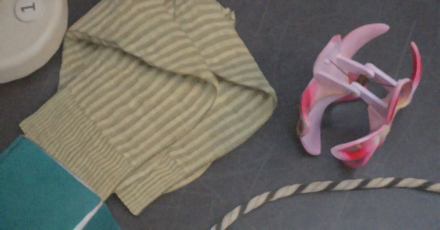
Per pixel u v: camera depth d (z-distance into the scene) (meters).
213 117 0.464
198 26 0.476
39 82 0.488
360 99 0.475
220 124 0.463
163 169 0.453
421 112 0.470
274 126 0.471
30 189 0.275
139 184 0.450
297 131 0.430
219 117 0.464
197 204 0.454
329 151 0.463
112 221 0.294
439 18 0.494
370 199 0.451
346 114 0.472
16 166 0.278
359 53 0.487
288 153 0.464
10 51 0.467
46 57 0.481
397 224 0.445
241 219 0.450
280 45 0.491
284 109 0.475
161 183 0.450
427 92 0.475
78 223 0.271
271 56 0.488
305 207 0.451
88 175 0.449
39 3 0.476
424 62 0.483
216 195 0.456
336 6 0.500
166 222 0.451
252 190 0.456
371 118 0.429
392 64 0.483
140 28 0.462
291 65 0.486
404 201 0.450
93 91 0.465
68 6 0.508
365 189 0.454
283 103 0.476
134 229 0.450
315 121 0.452
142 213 0.454
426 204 0.449
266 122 0.472
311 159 0.462
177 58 0.453
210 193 0.457
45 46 0.473
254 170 0.461
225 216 0.447
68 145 0.457
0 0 0.481
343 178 0.457
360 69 0.420
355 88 0.413
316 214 0.449
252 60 0.474
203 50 0.471
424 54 0.485
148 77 0.463
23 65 0.471
